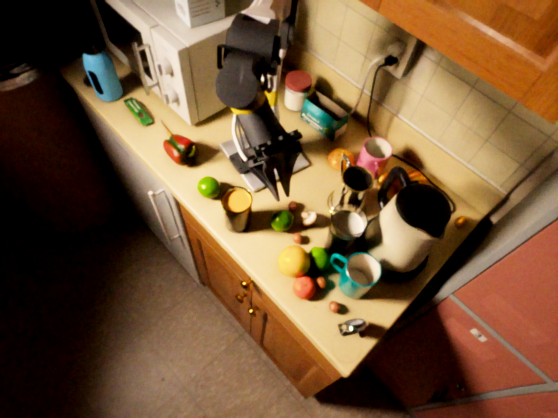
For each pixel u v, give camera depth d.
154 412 1.493
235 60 0.487
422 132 1.063
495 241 0.793
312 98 1.165
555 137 0.811
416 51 0.932
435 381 1.205
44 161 1.422
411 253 0.828
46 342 1.583
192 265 1.556
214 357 1.626
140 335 1.639
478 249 0.926
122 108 1.121
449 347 1.024
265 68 0.537
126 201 1.964
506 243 0.678
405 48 0.912
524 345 0.798
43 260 1.764
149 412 1.491
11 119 1.233
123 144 1.162
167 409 1.504
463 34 0.539
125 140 1.064
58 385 1.507
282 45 0.781
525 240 0.644
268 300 1.016
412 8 0.572
